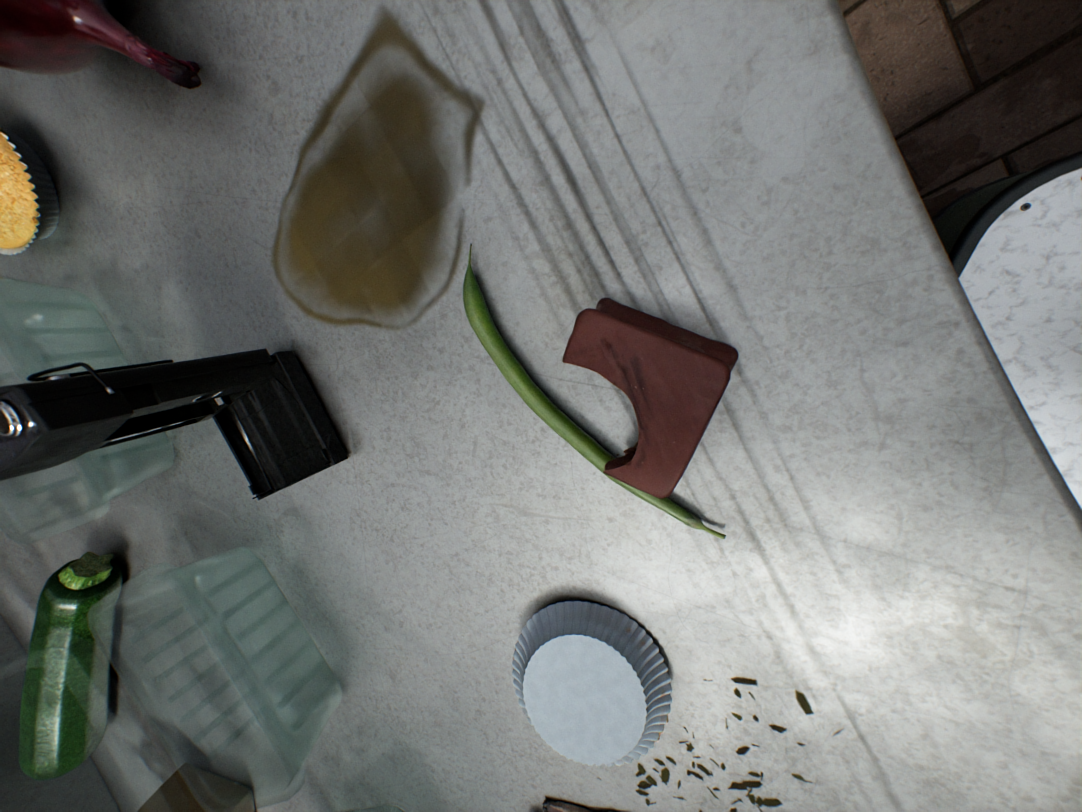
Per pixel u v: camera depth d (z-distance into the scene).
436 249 0.203
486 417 0.215
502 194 0.187
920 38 0.806
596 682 0.205
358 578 0.273
